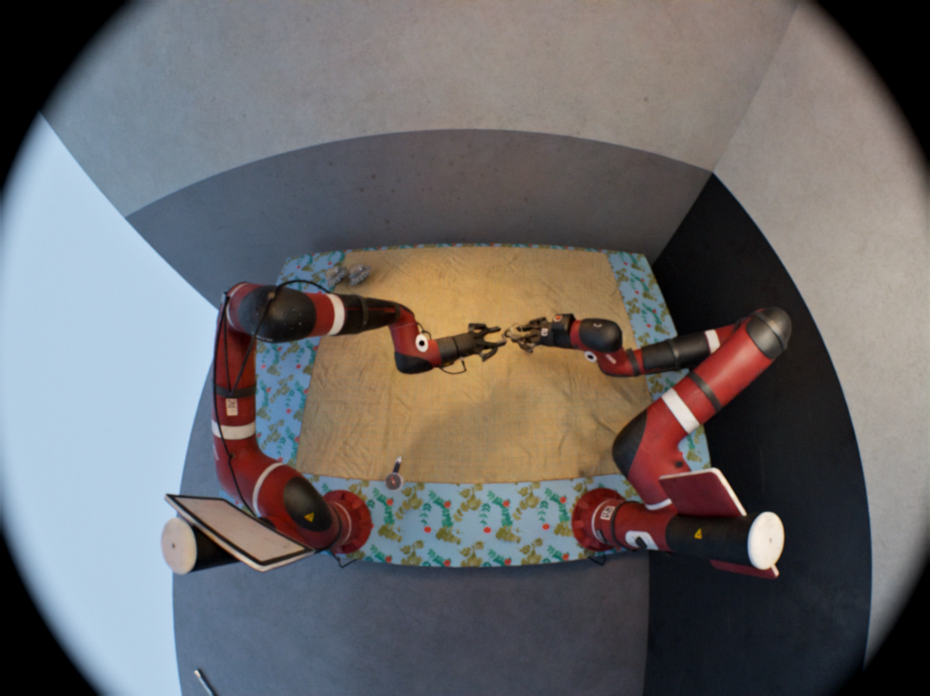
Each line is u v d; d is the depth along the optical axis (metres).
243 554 0.276
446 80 0.706
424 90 0.736
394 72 0.667
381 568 1.331
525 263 1.222
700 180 0.931
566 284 1.172
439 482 0.837
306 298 0.458
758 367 0.401
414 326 0.792
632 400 0.947
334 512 0.608
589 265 1.226
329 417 0.921
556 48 0.583
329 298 0.519
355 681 0.995
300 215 1.198
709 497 0.339
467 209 1.236
